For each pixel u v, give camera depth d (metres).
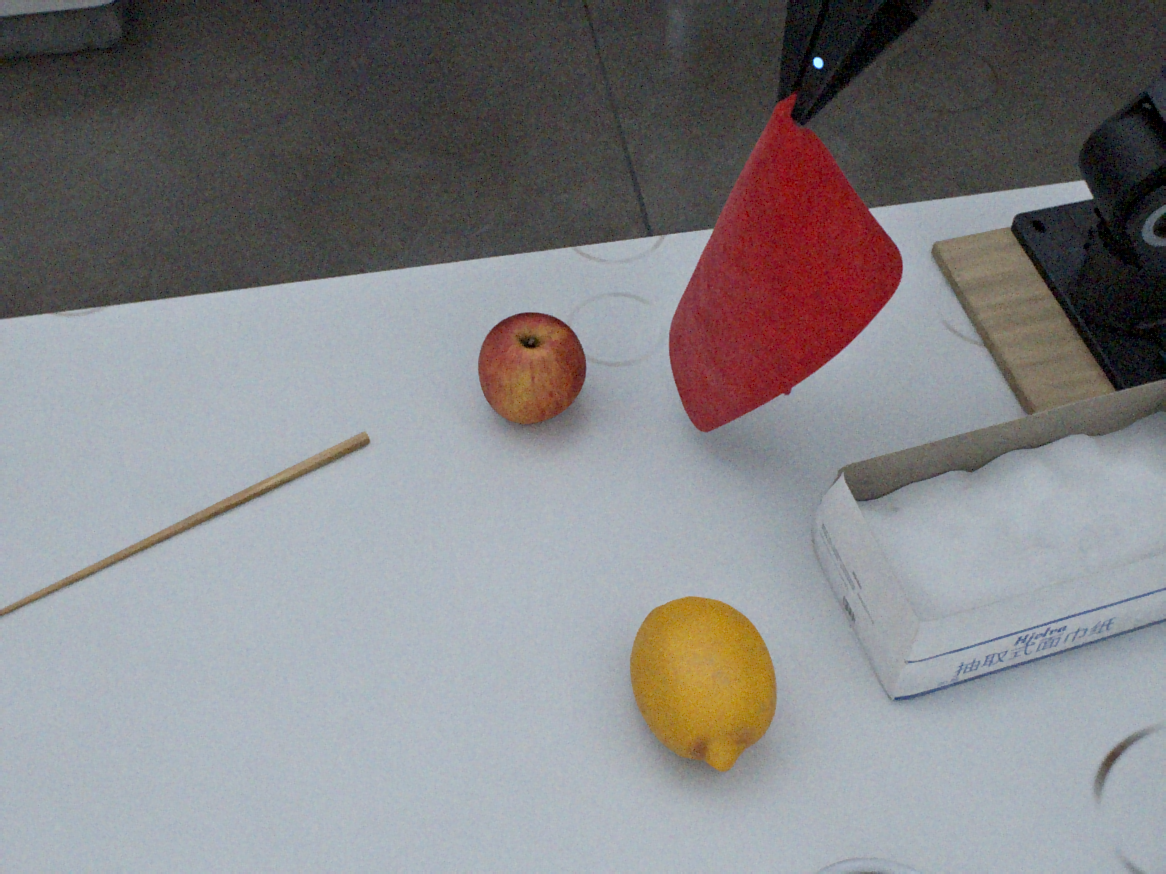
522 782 0.734
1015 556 0.783
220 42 2.378
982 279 0.944
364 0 2.448
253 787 0.735
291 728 0.756
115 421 0.894
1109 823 0.714
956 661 0.738
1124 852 0.705
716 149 2.181
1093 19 2.373
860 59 0.669
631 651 0.782
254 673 0.777
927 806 0.722
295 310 0.954
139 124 2.243
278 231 2.080
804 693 0.763
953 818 0.717
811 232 0.700
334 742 0.750
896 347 0.922
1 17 2.292
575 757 0.742
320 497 0.853
